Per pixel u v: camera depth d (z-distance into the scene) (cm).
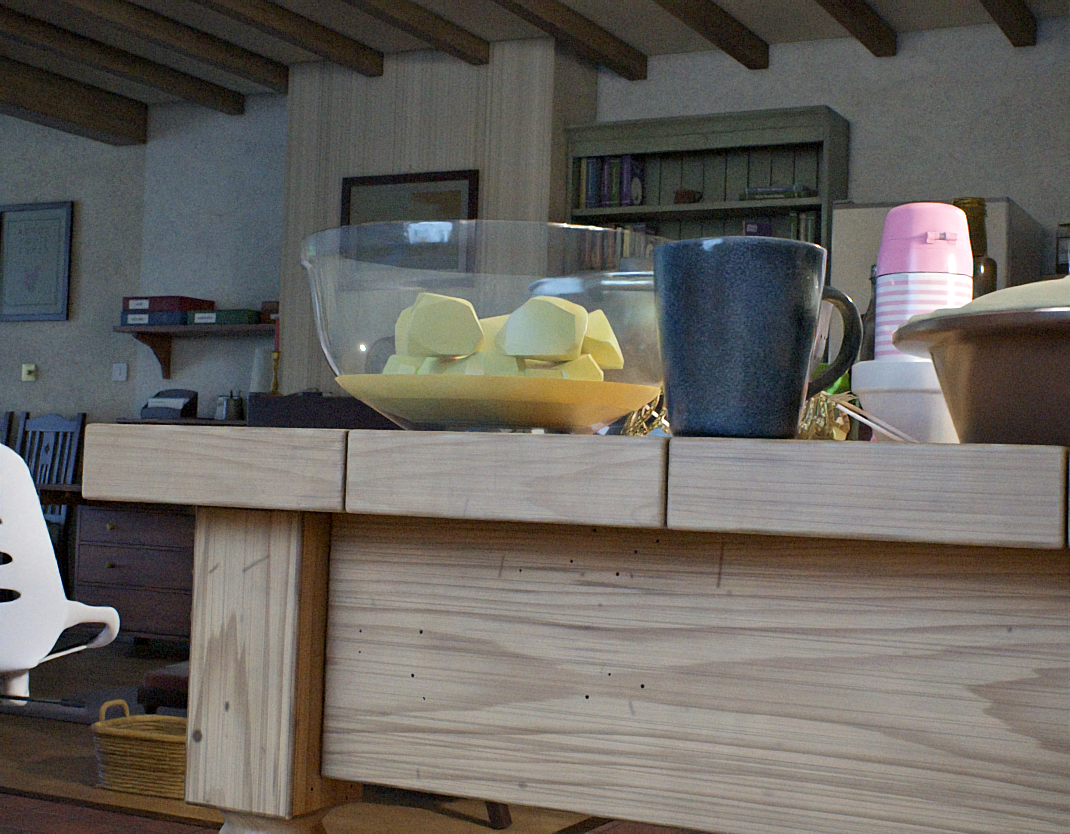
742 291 74.9
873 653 75.8
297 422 667.1
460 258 654.7
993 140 601.0
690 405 76.4
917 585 75.0
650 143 635.9
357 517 89.5
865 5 580.4
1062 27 591.6
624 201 646.6
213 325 729.7
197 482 85.2
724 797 78.8
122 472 87.6
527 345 89.3
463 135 658.4
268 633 88.6
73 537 799.0
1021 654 72.7
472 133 656.5
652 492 73.1
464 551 86.3
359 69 669.0
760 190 616.8
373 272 673.9
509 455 76.6
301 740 88.3
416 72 670.5
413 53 671.7
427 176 662.5
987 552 73.6
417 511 78.8
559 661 83.3
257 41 666.7
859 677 76.0
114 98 769.5
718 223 646.3
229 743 89.5
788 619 77.8
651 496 73.2
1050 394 74.0
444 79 664.0
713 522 71.7
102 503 723.5
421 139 667.7
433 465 78.5
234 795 89.1
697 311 75.7
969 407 79.2
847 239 555.5
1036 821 72.0
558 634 83.4
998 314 72.2
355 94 684.1
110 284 796.6
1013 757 72.6
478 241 652.5
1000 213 532.0
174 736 418.8
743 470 71.2
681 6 562.6
